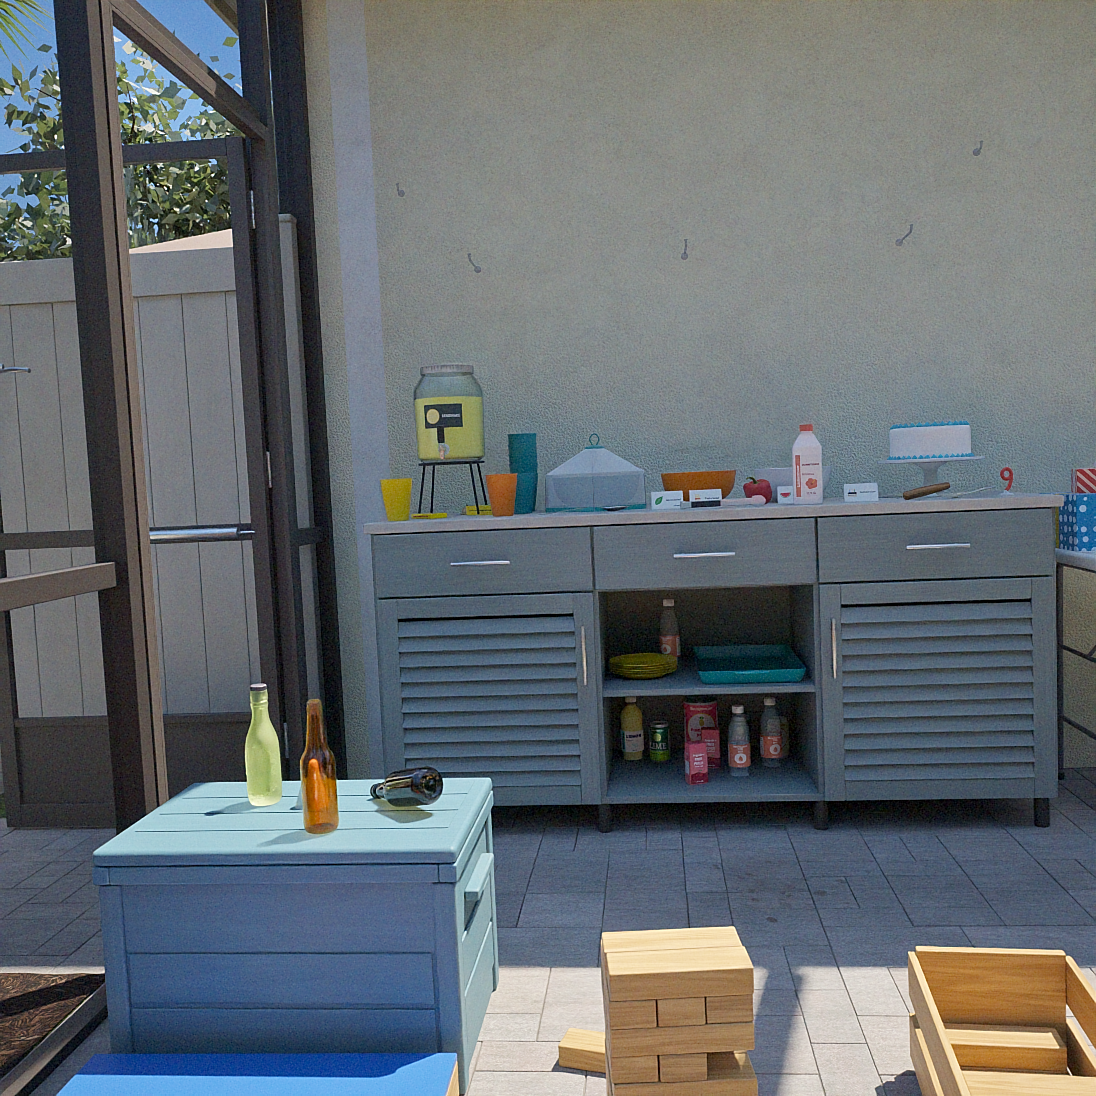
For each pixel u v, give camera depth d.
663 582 2.857
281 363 3.090
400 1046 1.740
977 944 2.191
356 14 3.411
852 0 3.267
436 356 3.469
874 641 2.825
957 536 2.777
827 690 2.836
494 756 2.933
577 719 2.907
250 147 3.040
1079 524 2.959
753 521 2.823
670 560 2.851
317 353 3.454
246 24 3.047
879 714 2.828
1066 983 1.691
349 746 3.596
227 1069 1.684
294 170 3.417
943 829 2.872
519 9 3.362
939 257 3.300
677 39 3.324
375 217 3.454
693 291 3.377
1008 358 3.303
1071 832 2.807
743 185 3.338
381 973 1.733
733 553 2.793
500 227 3.419
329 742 3.549
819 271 3.336
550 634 2.907
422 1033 1.735
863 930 2.279
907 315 3.322
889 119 3.283
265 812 1.924
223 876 1.739
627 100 3.352
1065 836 2.780
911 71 3.267
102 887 1.766
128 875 1.754
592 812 3.149
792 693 3.363
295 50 3.388
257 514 3.082
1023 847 2.719
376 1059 1.694
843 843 2.801
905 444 3.011
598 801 2.917
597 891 2.554
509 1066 1.815
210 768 3.168
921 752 2.834
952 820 2.942
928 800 3.120
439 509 3.506
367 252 3.465
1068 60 3.222
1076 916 2.300
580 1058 1.792
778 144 3.319
